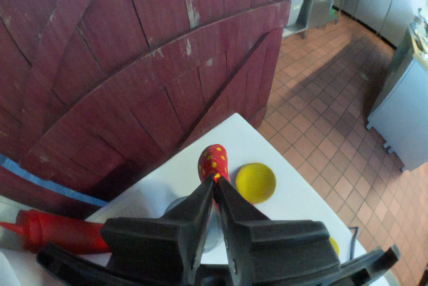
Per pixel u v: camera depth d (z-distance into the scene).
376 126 1.051
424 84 0.469
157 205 0.264
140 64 0.337
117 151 0.497
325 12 1.720
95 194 0.539
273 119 1.319
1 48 0.099
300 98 1.402
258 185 0.256
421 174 0.836
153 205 0.265
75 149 0.348
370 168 1.015
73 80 0.264
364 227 0.811
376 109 0.984
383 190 0.902
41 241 0.091
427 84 0.442
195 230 0.067
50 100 0.246
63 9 0.150
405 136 0.786
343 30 2.118
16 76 0.156
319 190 1.013
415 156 0.722
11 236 0.139
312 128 1.248
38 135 0.246
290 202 0.248
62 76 0.240
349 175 1.024
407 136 0.766
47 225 0.109
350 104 1.332
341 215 0.899
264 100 1.000
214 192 0.109
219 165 0.127
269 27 0.519
